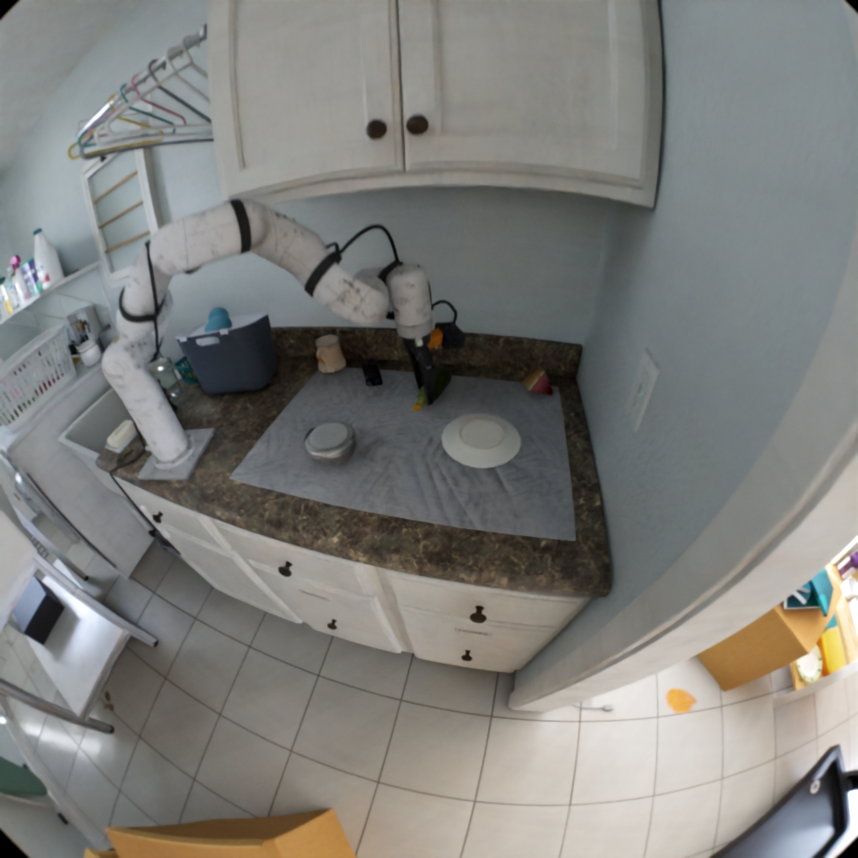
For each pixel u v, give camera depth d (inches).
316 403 33.01
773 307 6.77
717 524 8.66
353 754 31.85
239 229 15.32
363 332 37.60
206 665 39.53
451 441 27.59
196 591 49.99
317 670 41.62
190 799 20.64
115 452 27.82
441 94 13.08
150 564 52.94
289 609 40.08
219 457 27.22
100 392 43.14
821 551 5.68
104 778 16.47
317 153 16.04
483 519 22.01
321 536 21.22
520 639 26.13
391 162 15.99
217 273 36.52
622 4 6.52
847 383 3.74
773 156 4.85
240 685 38.04
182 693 34.70
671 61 8.05
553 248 28.06
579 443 27.36
